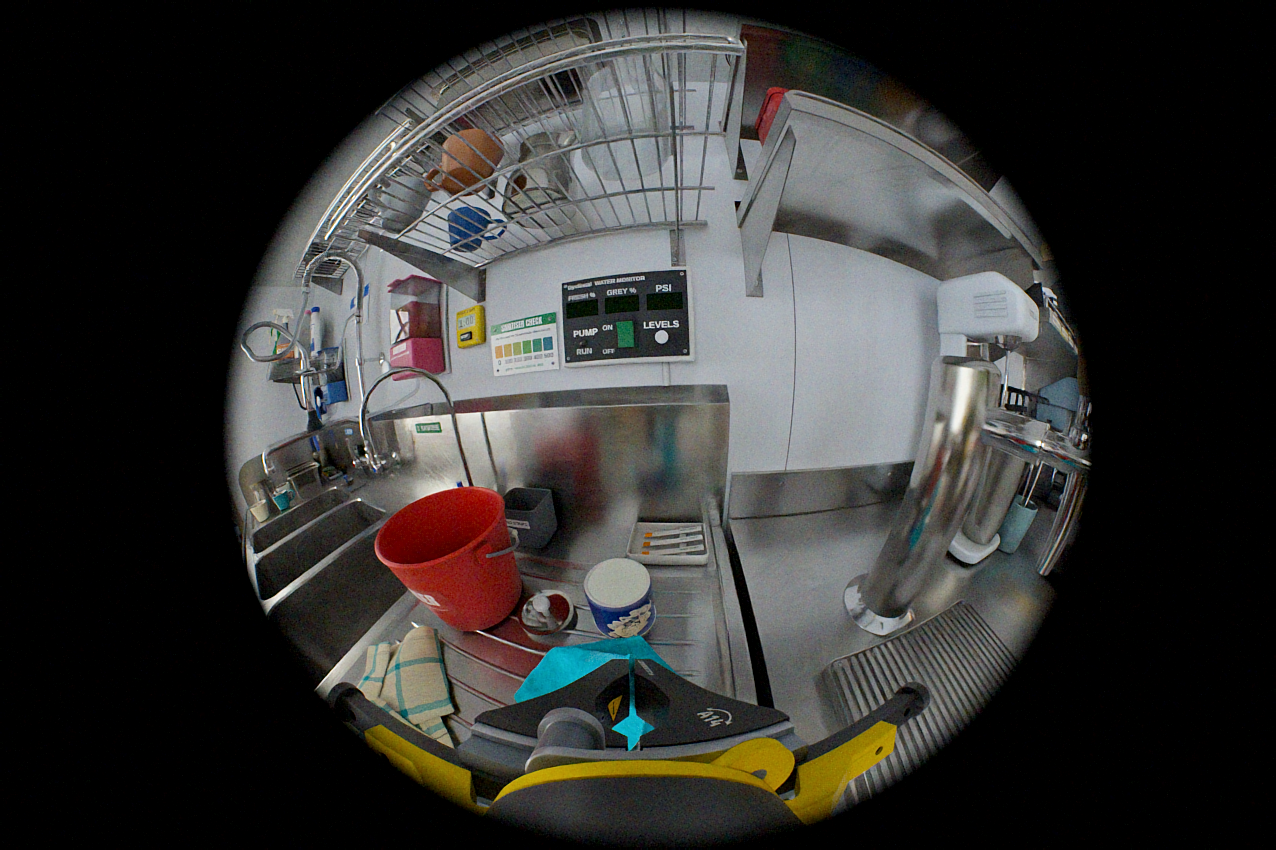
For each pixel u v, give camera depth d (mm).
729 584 283
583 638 217
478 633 193
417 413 421
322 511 361
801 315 341
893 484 394
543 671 158
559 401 385
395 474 480
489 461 421
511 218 233
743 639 200
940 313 237
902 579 151
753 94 134
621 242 332
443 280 266
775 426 398
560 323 345
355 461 404
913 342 320
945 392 121
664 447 382
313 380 452
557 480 416
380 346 414
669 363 371
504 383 415
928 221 147
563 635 217
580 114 229
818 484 407
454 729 66
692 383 390
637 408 368
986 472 173
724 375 382
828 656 154
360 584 230
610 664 83
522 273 354
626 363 360
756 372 376
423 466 452
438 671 117
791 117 78
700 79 170
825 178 165
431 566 147
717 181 282
